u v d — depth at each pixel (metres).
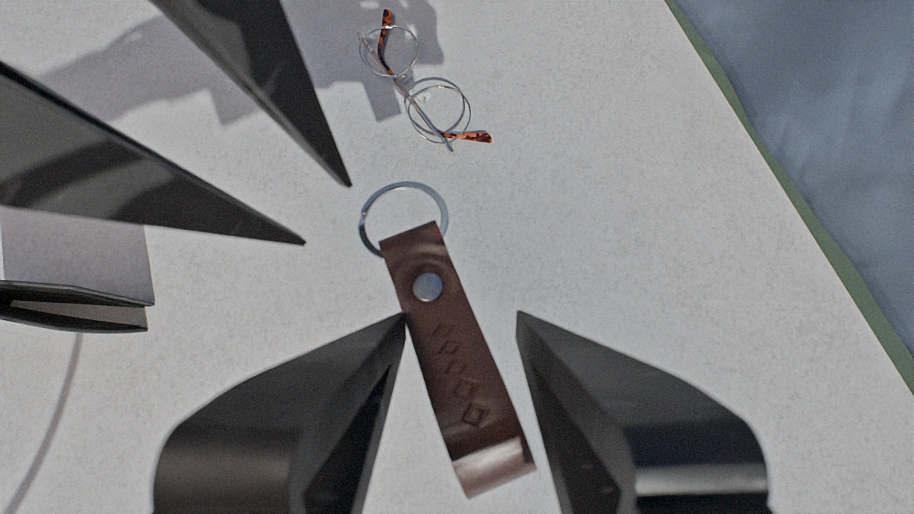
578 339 0.113
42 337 0.330
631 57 0.387
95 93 0.377
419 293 0.147
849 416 0.318
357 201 0.355
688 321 0.334
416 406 0.319
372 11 0.397
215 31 0.089
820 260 0.345
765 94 0.349
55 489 0.306
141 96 0.377
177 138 0.368
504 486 0.307
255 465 0.067
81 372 0.324
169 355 0.327
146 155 0.094
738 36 0.357
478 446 0.121
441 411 0.123
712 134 0.370
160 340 0.330
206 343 0.329
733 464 0.068
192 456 0.068
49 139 0.079
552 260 0.345
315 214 0.353
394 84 0.363
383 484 0.307
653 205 0.355
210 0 0.087
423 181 0.359
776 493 0.307
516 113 0.374
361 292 0.338
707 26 0.380
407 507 0.304
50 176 0.081
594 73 0.383
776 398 0.321
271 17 0.095
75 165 0.083
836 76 0.293
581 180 0.360
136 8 0.397
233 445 0.069
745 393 0.322
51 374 0.324
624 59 0.386
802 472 0.310
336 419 0.086
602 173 0.361
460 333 0.137
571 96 0.378
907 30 0.249
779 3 0.315
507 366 0.326
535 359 0.122
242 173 0.361
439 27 0.393
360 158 0.364
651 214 0.353
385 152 0.365
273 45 0.097
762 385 0.323
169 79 0.380
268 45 0.096
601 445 0.079
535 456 0.312
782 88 0.333
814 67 0.304
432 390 0.127
